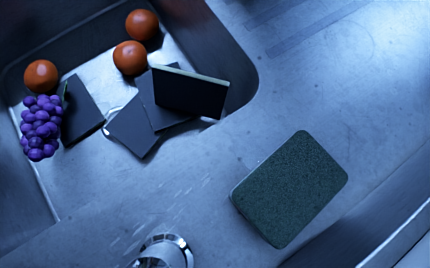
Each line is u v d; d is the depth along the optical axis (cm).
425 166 21.2
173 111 45.3
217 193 24.9
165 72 38.0
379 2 31.7
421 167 21.6
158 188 24.9
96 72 49.3
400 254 15.3
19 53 48.9
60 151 45.1
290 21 30.4
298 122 27.0
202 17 34.2
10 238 29.8
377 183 25.4
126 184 24.9
